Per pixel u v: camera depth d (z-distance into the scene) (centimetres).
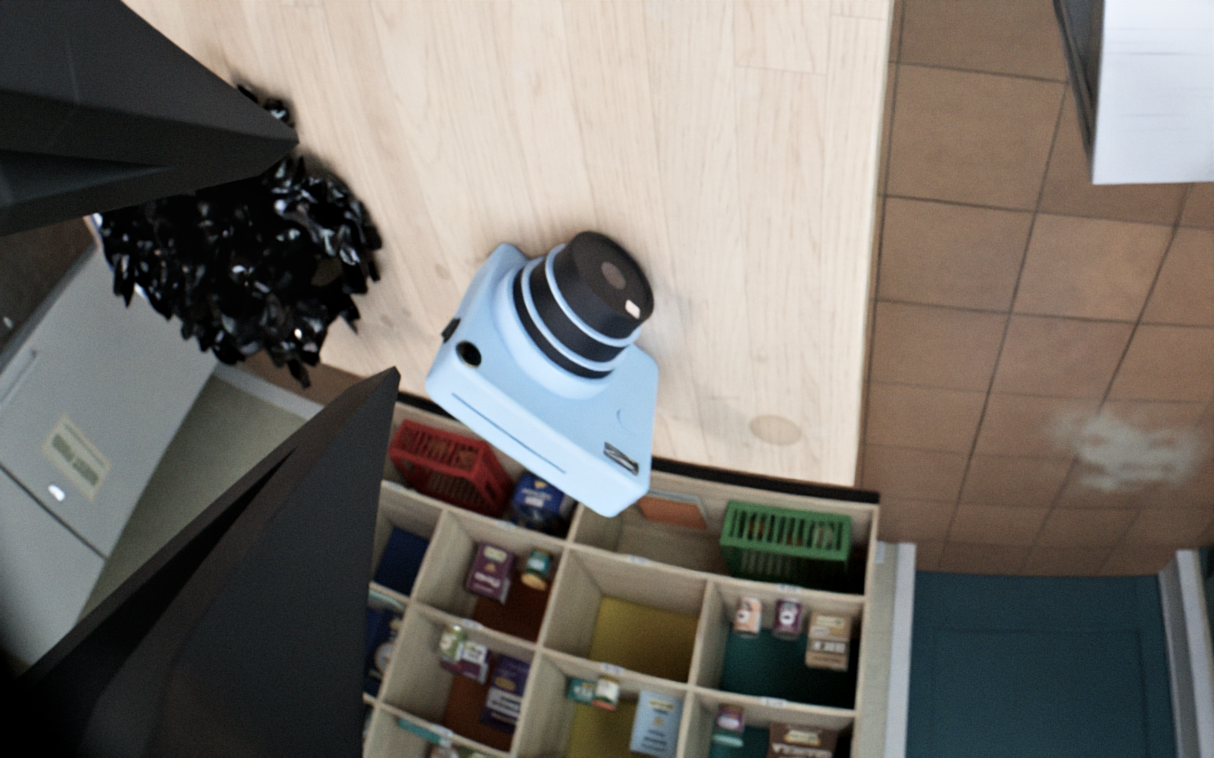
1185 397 192.3
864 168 37.0
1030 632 240.9
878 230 159.9
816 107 35.1
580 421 35.9
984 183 152.1
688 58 33.7
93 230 45.8
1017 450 207.0
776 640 206.8
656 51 33.5
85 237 122.1
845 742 180.8
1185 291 168.7
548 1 31.9
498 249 39.7
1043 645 236.7
